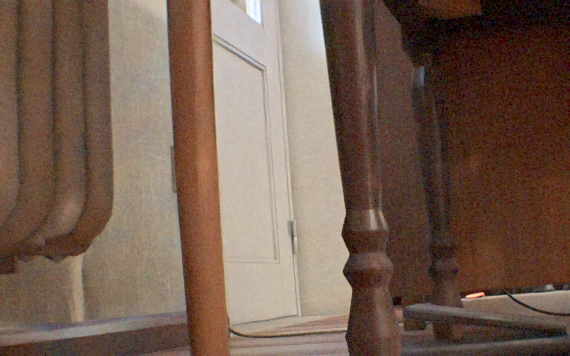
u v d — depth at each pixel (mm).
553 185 1018
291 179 2637
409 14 897
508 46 1033
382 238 618
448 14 967
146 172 1363
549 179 1019
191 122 568
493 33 986
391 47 1073
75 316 1125
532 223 1024
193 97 569
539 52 1023
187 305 572
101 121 894
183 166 569
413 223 1063
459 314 768
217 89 2163
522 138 1028
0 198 718
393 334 613
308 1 2631
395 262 1068
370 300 614
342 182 627
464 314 768
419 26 943
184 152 569
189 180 568
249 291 2231
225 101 2211
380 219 619
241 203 2266
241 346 1307
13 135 729
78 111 843
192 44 570
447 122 1053
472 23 979
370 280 613
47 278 1067
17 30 747
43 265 1061
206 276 566
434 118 982
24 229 783
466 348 761
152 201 1376
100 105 894
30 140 774
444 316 771
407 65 1067
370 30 623
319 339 1340
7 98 725
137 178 1331
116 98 1280
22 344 978
